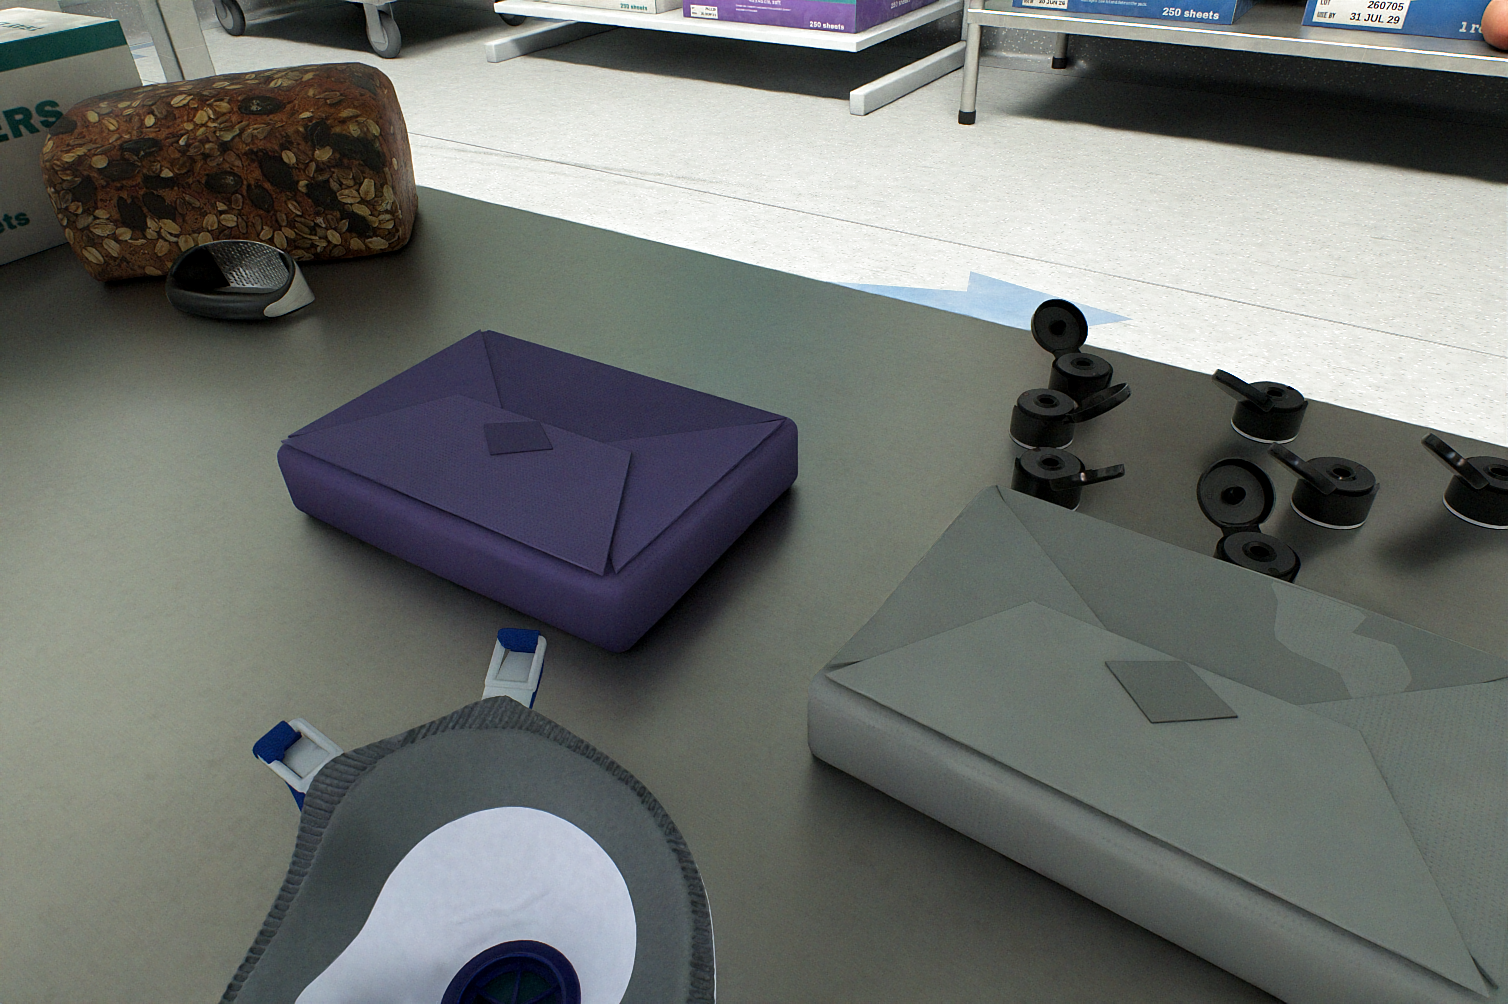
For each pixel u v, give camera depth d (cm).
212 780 36.0
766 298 68.0
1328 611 35.8
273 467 52.7
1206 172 146.6
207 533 48.2
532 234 79.0
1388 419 53.5
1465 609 41.4
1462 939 25.4
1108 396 50.8
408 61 221.9
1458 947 25.2
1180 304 110.9
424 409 48.7
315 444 46.4
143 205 70.0
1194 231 128.2
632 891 26.7
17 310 70.2
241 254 69.8
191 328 66.9
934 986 29.2
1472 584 42.6
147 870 33.1
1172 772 29.9
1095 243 125.8
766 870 32.5
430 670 40.3
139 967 30.3
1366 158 150.1
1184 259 121.0
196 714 38.7
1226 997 28.7
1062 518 40.7
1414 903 26.2
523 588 41.0
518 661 32.5
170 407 58.3
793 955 30.1
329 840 27.0
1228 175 145.3
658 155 160.3
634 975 24.7
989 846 32.3
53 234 79.5
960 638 34.8
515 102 190.0
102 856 33.5
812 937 30.5
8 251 77.2
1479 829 28.2
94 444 55.1
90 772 36.5
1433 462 50.1
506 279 71.9
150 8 94.8
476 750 29.4
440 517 42.2
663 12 197.4
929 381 58.2
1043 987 29.1
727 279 70.8
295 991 24.6
